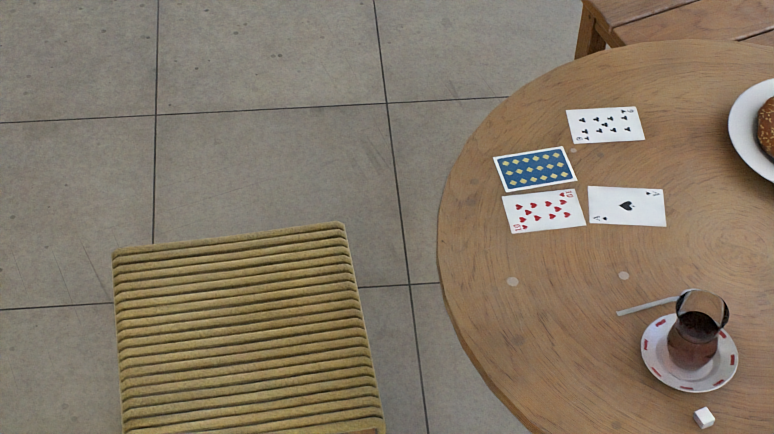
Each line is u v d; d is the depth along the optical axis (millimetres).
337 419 1644
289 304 1751
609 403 1458
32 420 2014
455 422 2022
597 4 2120
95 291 2165
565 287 1556
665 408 1455
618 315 1530
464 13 2595
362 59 2511
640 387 1472
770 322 1529
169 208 2277
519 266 1574
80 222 2255
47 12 2578
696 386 1457
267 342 1713
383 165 2345
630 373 1483
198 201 2287
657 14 2108
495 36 2556
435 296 2169
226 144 2371
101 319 2131
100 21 2565
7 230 2241
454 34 2557
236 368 1689
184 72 2482
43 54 2506
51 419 2016
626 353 1499
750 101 1725
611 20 2097
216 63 2498
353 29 2562
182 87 2458
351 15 2587
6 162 2336
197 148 2364
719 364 1480
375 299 2164
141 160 2344
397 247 2231
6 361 2079
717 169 1674
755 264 1581
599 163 1678
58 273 2187
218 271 1791
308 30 2558
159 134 2383
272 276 1777
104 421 2015
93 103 2429
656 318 1530
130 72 2480
